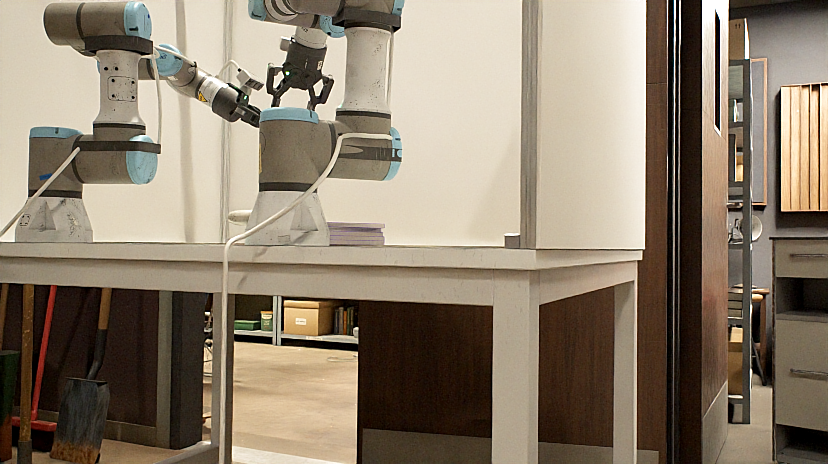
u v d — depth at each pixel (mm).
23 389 2555
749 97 3513
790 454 2558
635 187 1613
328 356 5428
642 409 2071
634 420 1715
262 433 3199
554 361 2134
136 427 3005
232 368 2243
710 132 2653
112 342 3078
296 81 1495
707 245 2571
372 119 1131
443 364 2215
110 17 1278
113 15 1278
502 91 1922
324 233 1097
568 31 1013
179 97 2113
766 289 5001
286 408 3692
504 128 1917
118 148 1278
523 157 890
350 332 5882
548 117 912
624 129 1469
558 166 960
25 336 2560
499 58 1928
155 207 2028
